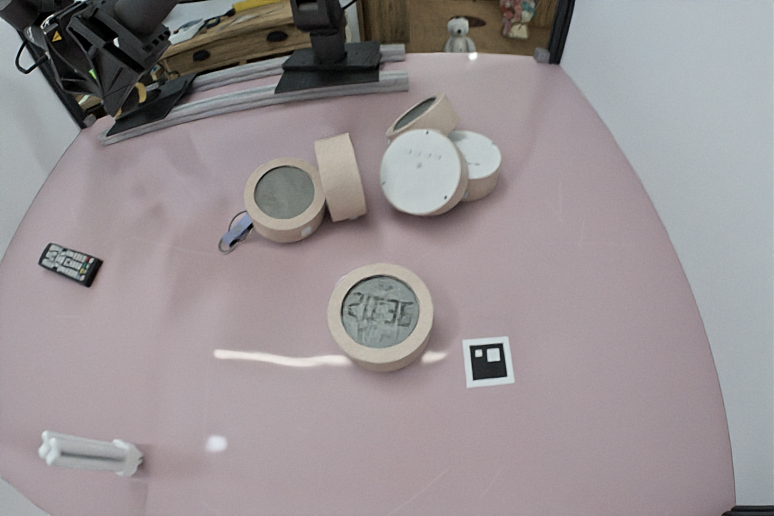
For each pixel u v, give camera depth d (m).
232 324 0.344
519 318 0.325
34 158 0.537
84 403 0.292
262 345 0.330
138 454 0.249
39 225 0.488
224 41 1.189
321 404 0.295
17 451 0.241
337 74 0.548
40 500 0.210
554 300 0.332
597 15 0.425
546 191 0.413
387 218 0.406
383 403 0.292
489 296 0.341
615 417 0.257
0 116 0.401
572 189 0.413
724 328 0.252
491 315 0.330
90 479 0.240
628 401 0.263
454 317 0.332
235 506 0.241
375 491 0.249
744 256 0.224
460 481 0.248
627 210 0.389
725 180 0.245
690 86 0.270
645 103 0.370
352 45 0.620
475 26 2.850
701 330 0.286
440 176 0.349
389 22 2.490
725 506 0.170
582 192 0.409
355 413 0.289
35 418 0.273
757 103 0.174
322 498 0.247
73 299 0.377
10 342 0.338
